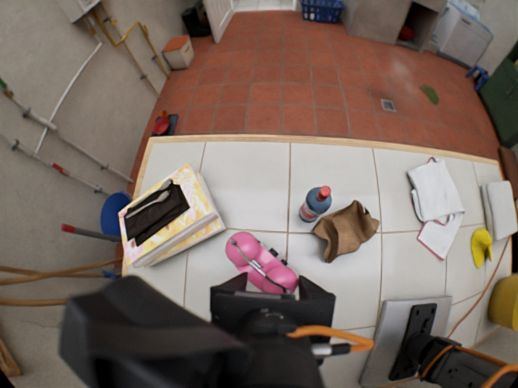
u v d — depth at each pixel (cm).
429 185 36.7
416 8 136.8
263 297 15.1
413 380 21.7
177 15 155.4
